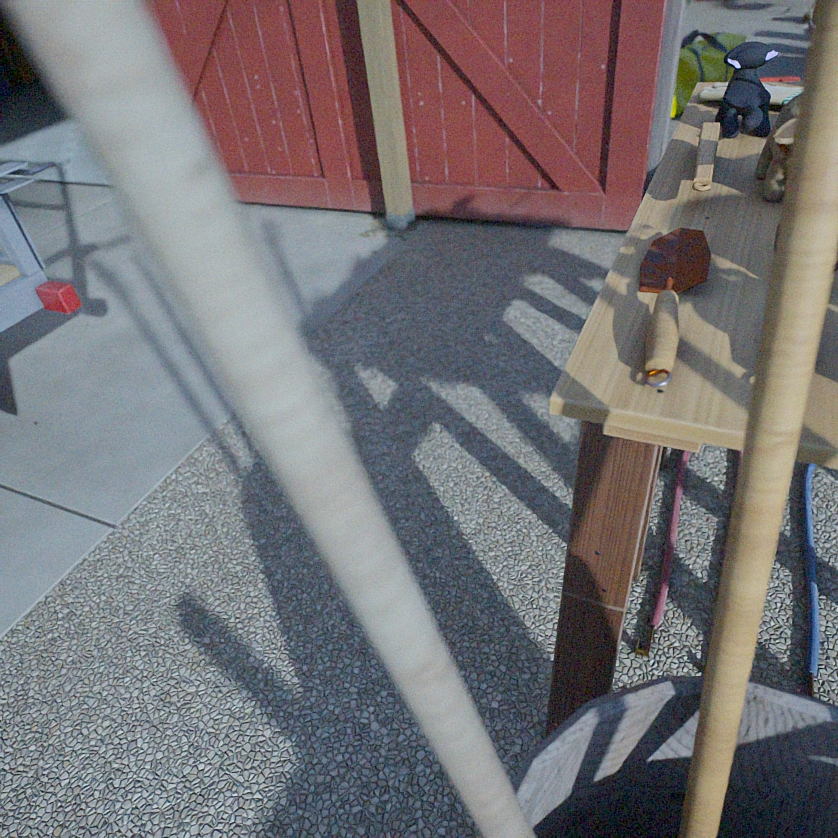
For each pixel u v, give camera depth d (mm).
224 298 176
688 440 569
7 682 1255
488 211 2703
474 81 2399
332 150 2836
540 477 1542
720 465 1512
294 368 195
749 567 410
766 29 5378
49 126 5312
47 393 2068
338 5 2461
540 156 2469
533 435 1664
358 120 2725
